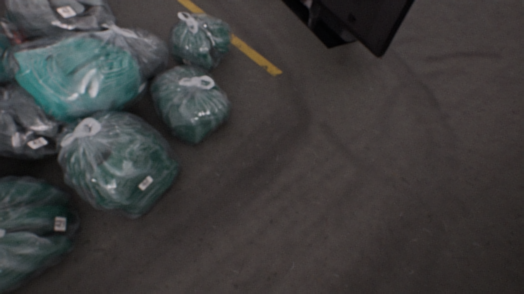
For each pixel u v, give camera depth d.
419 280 0.761
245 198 0.884
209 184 0.910
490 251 0.812
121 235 0.815
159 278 0.752
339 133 1.038
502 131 1.054
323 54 1.298
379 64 1.263
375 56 1.196
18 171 0.930
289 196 0.890
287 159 0.969
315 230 0.831
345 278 0.759
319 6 1.396
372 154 0.987
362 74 1.224
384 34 1.095
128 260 0.776
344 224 0.843
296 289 0.742
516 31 1.383
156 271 0.761
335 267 0.774
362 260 0.785
